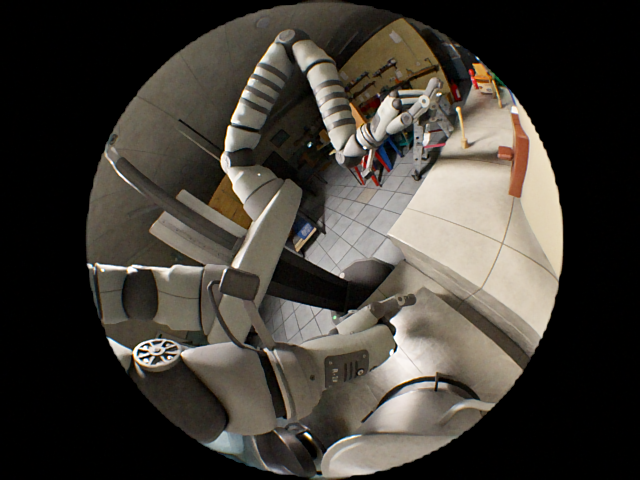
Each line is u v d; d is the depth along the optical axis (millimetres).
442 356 113
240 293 69
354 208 1811
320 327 1159
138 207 876
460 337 110
